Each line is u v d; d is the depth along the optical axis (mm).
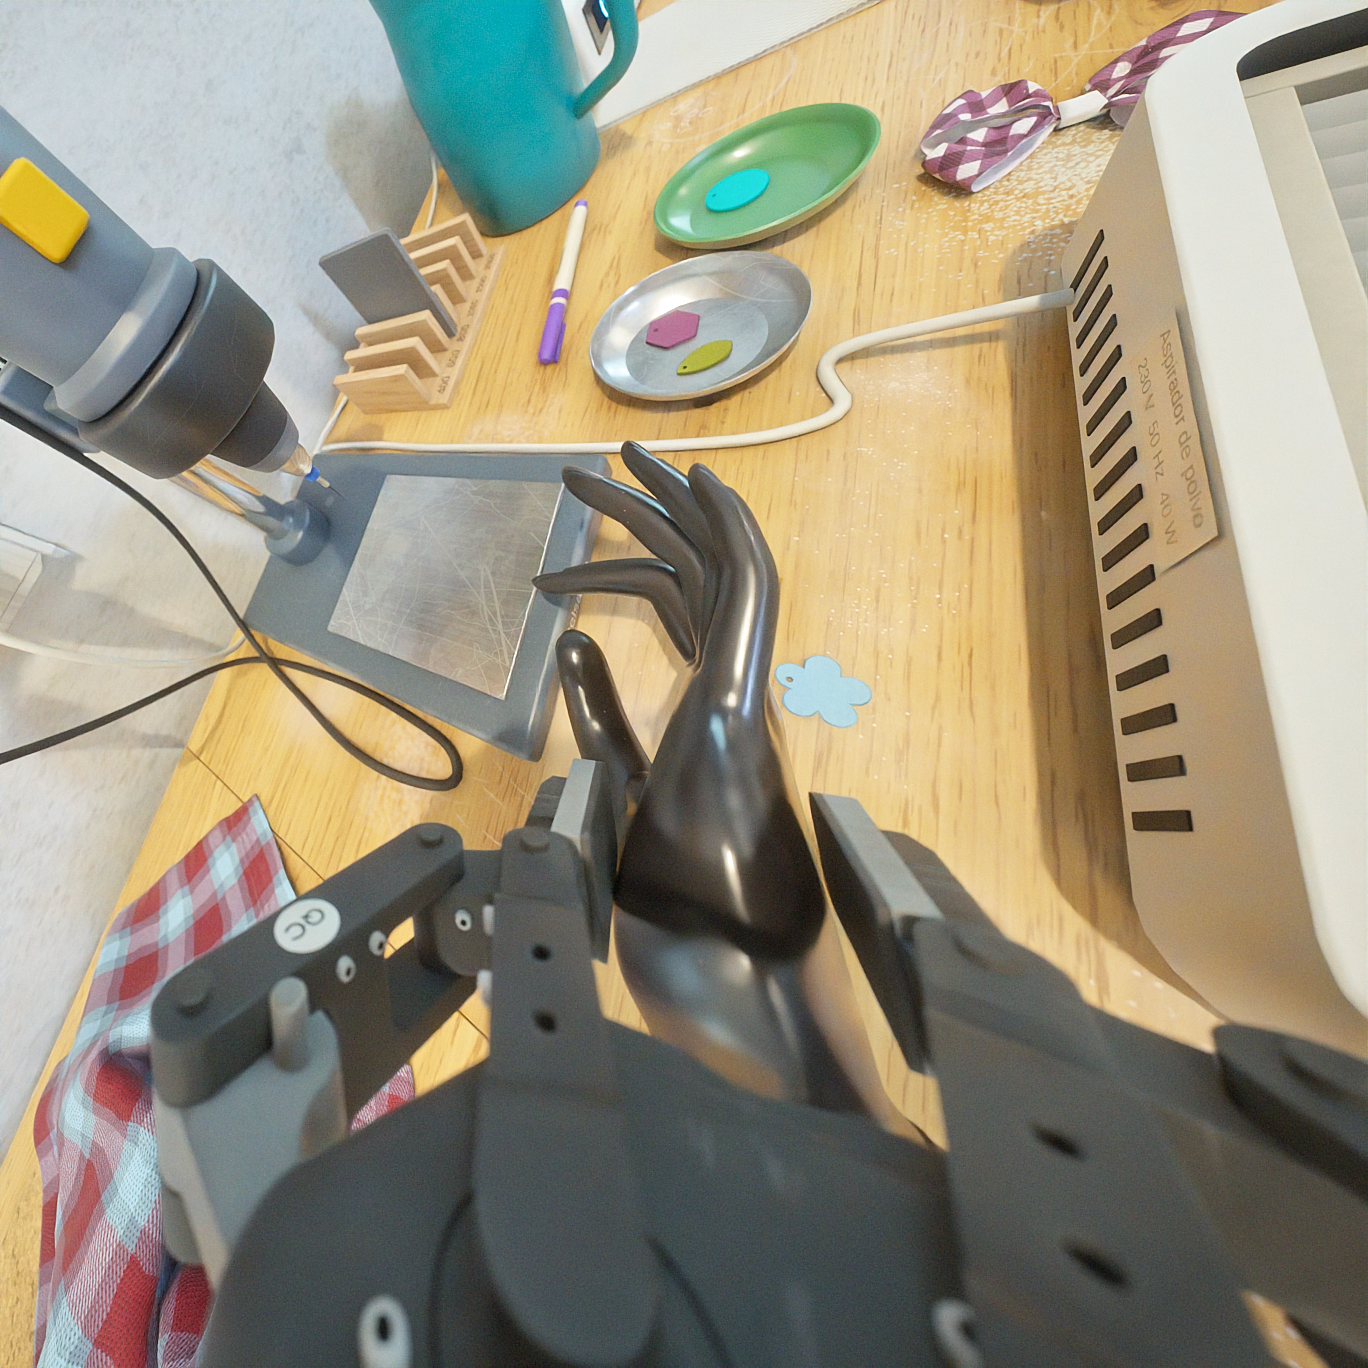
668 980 89
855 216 230
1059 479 155
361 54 467
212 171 370
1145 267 123
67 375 124
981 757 141
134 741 364
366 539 305
